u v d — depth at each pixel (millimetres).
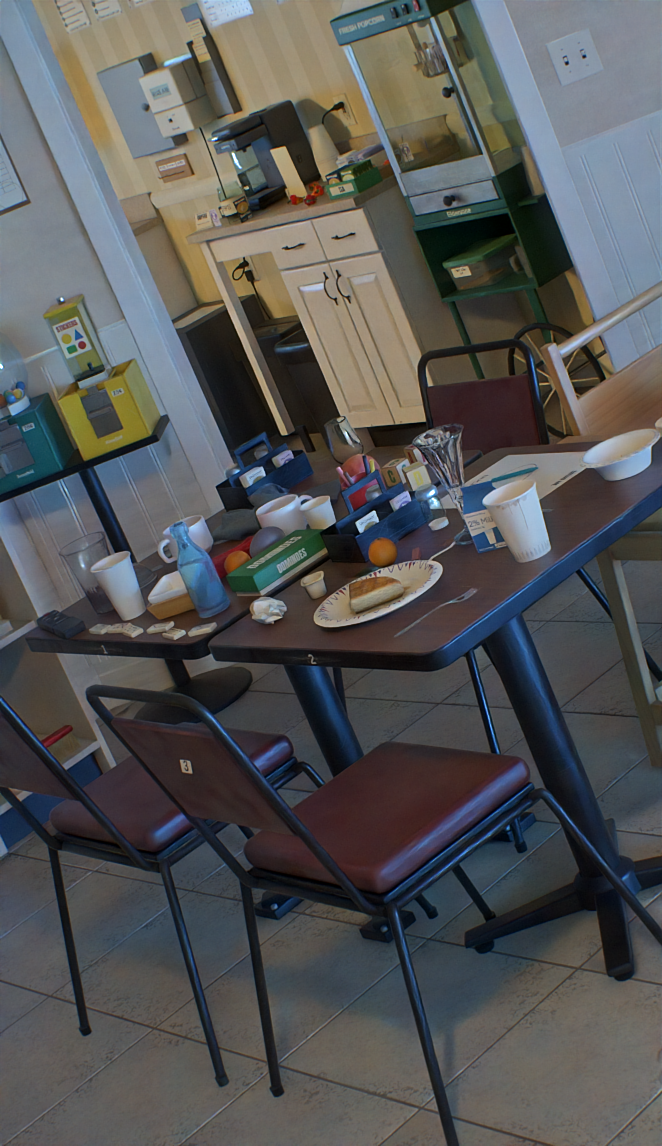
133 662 5948
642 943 3683
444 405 4551
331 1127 3528
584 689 4809
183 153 8110
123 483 5777
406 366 7023
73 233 5558
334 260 7051
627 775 4316
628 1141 3164
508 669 3662
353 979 3976
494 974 3788
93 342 5495
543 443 4356
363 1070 3658
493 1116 3369
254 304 8206
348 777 3639
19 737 3667
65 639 4013
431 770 3528
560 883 4004
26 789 3870
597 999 3572
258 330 8056
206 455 5726
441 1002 3769
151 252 8410
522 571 3359
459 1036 3638
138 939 4510
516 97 5362
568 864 4062
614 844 3801
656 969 3586
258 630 3608
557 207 5451
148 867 3789
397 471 4070
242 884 3593
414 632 3297
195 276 8463
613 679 4792
